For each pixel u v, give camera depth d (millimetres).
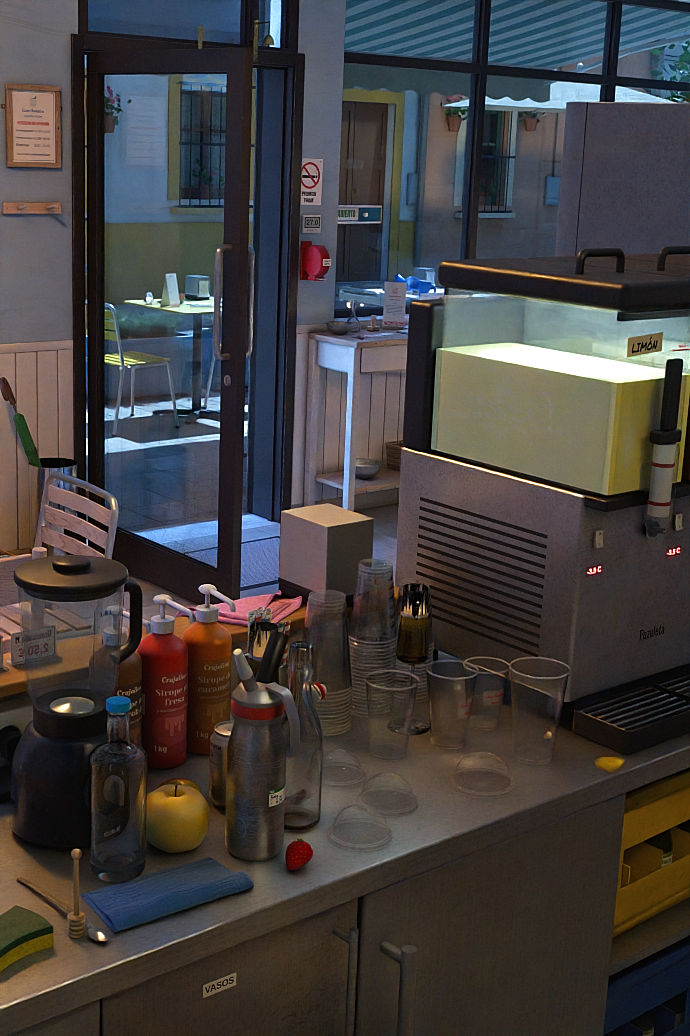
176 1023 1811
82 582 1878
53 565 1914
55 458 6170
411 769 2250
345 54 6927
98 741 1944
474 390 2482
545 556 2393
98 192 6024
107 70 5842
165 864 1928
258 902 1842
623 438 2288
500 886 2168
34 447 6031
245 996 1879
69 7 5857
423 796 2159
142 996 1765
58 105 5896
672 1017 2773
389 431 7494
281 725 1936
